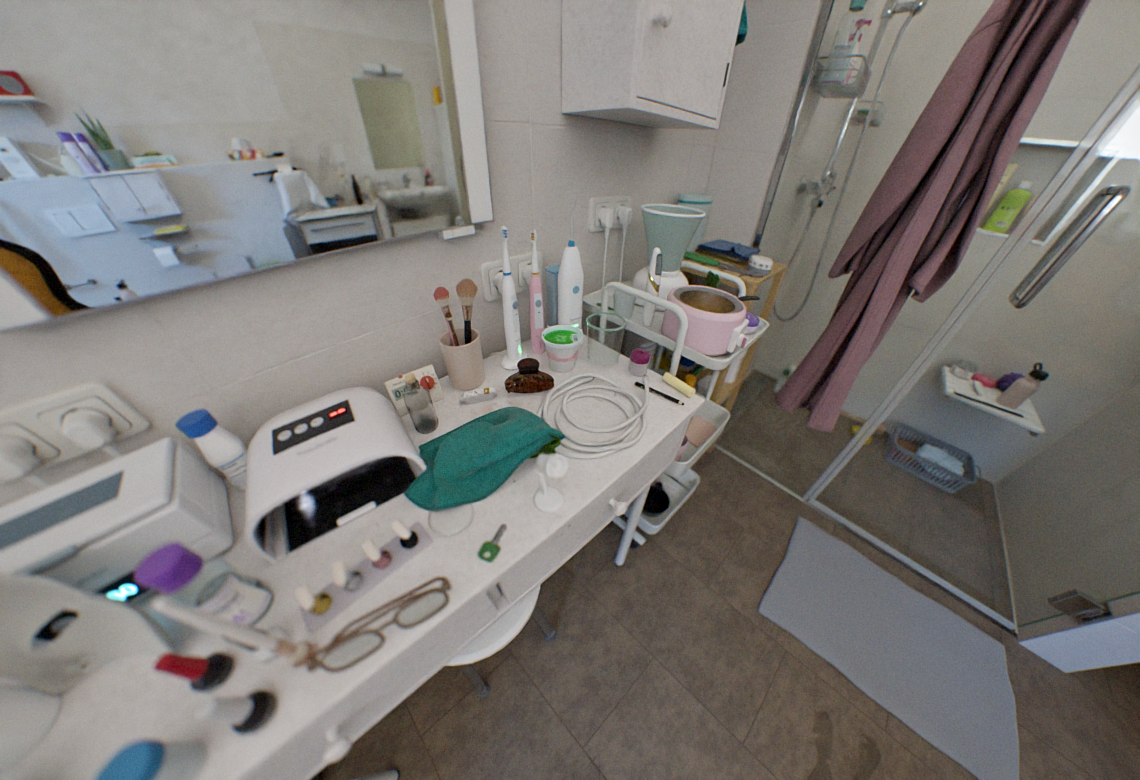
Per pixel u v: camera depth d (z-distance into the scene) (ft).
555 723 2.375
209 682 0.733
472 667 2.111
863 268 2.421
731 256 2.845
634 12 1.221
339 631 0.908
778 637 2.861
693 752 2.219
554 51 1.535
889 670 2.559
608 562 3.522
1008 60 1.370
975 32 1.430
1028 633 2.613
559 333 2.034
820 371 2.840
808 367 2.954
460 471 1.351
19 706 0.608
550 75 1.594
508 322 1.886
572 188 2.115
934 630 2.786
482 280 2.000
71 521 0.761
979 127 1.574
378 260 1.519
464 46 1.200
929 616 2.891
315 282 1.364
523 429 1.391
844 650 2.713
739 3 1.570
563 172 1.998
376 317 1.656
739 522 3.898
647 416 1.760
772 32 2.214
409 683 1.127
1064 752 2.017
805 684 2.542
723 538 3.733
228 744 0.673
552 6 1.402
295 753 0.817
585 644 2.862
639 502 2.580
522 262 2.118
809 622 2.934
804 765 2.117
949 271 2.052
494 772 2.115
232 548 1.080
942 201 1.811
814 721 2.330
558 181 2.010
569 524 1.319
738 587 3.269
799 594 3.157
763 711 2.409
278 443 1.113
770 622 2.974
